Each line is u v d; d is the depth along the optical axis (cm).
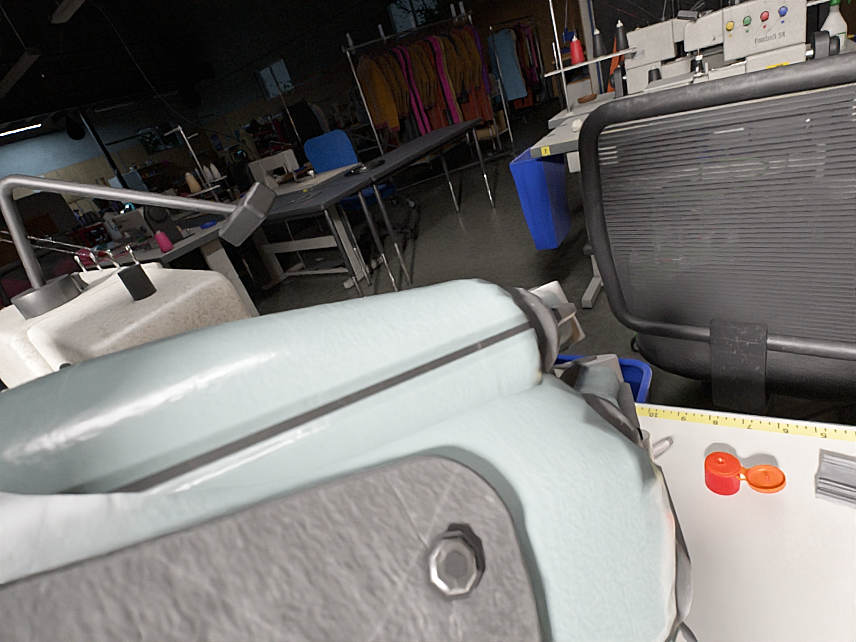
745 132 56.1
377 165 282.4
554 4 925.9
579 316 200.9
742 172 59.1
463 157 671.3
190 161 1660.2
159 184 1127.1
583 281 227.7
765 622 25.7
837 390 73.8
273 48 1339.8
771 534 29.8
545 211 198.8
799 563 27.8
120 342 26.9
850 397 73.2
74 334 27.9
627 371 61.1
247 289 406.3
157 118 1561.9
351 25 1176.9
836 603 25.4
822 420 119.0
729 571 28.7
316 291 341.8
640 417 42.3
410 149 313.1
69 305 33.7
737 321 73.3
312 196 254.9
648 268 77.6
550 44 970.5
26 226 626.3
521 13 965.5
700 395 140.2
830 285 61.1
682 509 33.4
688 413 40.9
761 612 26.2
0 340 33.1
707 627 26.5
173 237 255.7
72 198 1360.0
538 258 269.2
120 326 27.6
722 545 30.2
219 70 1496.7
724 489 32.9
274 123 1178.4
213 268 257.3
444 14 1046.8
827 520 29.4
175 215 432.5
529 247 288.4
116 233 422.8
